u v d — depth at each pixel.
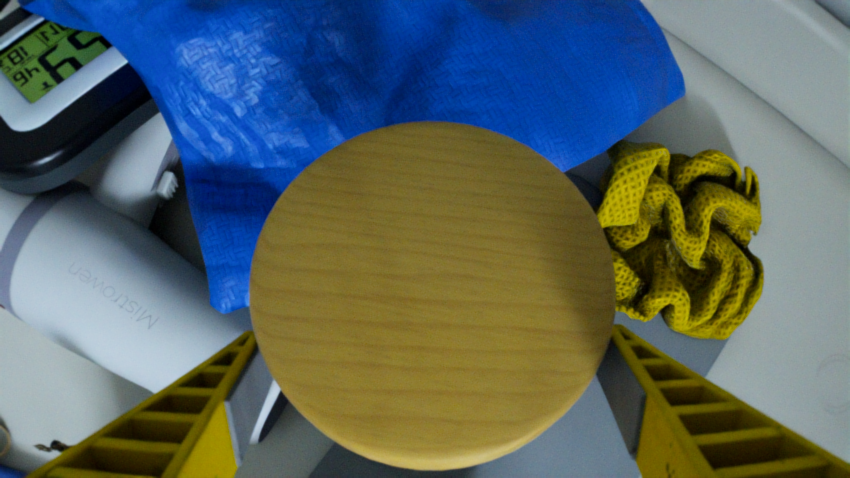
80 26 0.305
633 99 0.299
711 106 0.377
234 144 0.294
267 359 0.117
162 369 0.290
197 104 0.275
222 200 0.283
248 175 0.297
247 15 0.261
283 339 0.118
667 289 0.321
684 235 0.326
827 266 0.353
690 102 0.378
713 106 0.377
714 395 0.103
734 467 0.081
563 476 0.331
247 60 0.267
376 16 0.285
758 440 0.088
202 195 0.286
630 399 0.112
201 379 0.116
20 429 0.349
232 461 0.108
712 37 0.359
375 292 0.122
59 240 0.288
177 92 0.271
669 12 0.368
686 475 0.086
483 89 0.279
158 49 0.259
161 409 0.105
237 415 0.110
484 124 0.275
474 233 0.127
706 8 0.341
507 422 0.111
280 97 0.279
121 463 0.090
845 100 0.316
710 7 0.338
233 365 0.118
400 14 0.292
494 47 0.281
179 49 0.259
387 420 0.112
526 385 0.114
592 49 0.293
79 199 0.308
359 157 0.135
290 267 0.124
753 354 0.344
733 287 0.331
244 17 0.260
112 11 0.256
